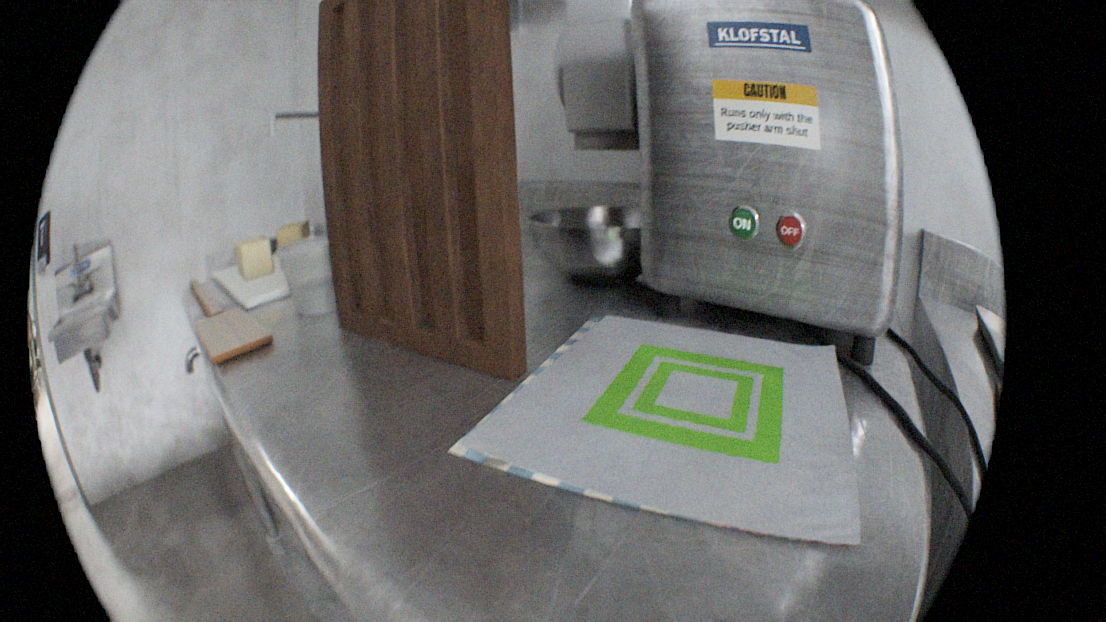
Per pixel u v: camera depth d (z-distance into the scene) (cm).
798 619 12.0
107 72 89.3
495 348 34.0
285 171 186.2
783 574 14.5
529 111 95.5
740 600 14.0
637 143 46.9
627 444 25.0
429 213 34.3
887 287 26.1
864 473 18.5
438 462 25.1
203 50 134.6
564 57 47.7
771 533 16.6
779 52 27.3
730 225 34.9
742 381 30.2
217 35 137.6
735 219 34.1
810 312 32.2
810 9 23.5
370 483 23.2
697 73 33.3
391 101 33.6
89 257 108.0
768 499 18.7
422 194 35.6
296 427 28.5
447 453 25.9
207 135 150.3
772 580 14.4
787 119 28.9
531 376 34.1
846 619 10.7
